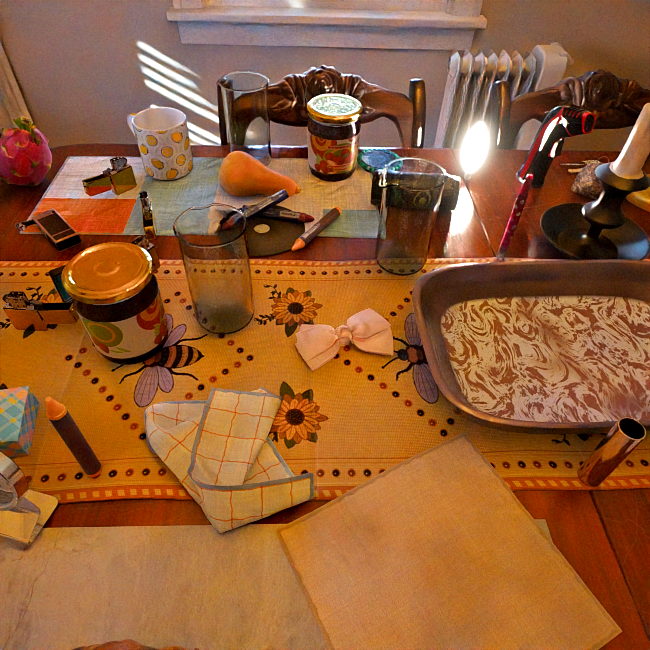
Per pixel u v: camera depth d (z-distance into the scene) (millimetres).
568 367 556
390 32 1761
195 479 440
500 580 409
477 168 867
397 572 411
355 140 779
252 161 742
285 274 660
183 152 789
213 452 468
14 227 714
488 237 733
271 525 436
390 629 383
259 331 591
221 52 1809
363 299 633
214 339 580
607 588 411
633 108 942
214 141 2052
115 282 480
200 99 1928
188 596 396
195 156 866
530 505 457
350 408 521
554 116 748
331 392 534
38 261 662
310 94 903
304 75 895
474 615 391
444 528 437
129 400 519
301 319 606
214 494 416
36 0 1675
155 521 436
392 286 651
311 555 418
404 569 412
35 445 481
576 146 2115
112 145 883
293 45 1782
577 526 445
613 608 400
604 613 396
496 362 557
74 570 406
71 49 1787
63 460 471
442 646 375
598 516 452
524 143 1846
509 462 483
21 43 1768
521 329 593
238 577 406
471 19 1708
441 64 1860
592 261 617
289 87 892
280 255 690
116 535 426
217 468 459
